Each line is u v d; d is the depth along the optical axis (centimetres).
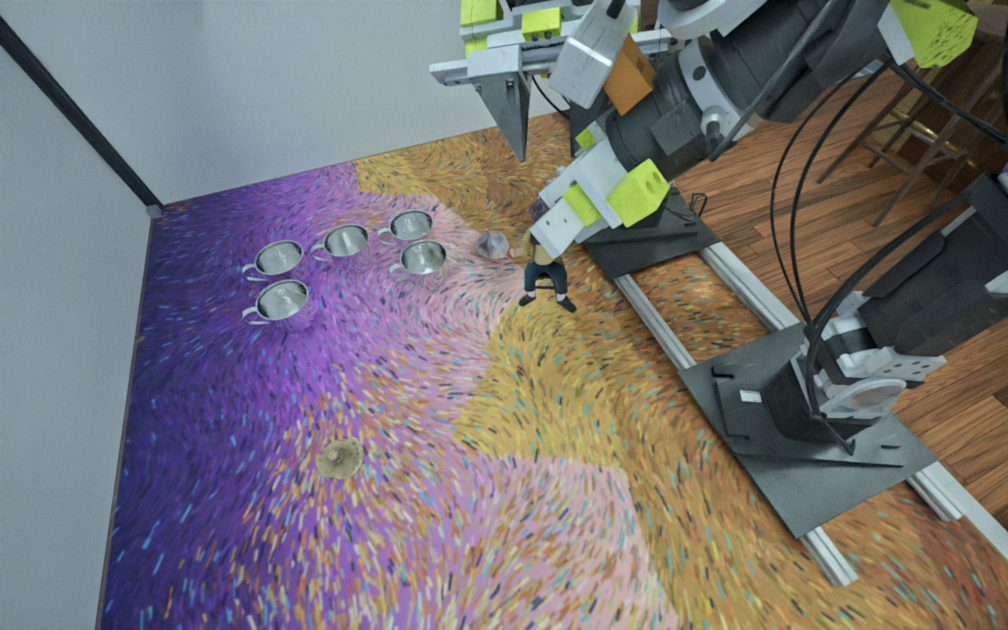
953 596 46.9
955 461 135.9
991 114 171.6
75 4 61.8
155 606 47.1
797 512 49.6
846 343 42.7
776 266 185.3
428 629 45.6
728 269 72.9
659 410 59.9
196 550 50.3
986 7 159.1
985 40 148.6
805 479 51.7
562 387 62.1
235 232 82.1
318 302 71.8
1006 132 187.9
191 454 57.0
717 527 51.1
